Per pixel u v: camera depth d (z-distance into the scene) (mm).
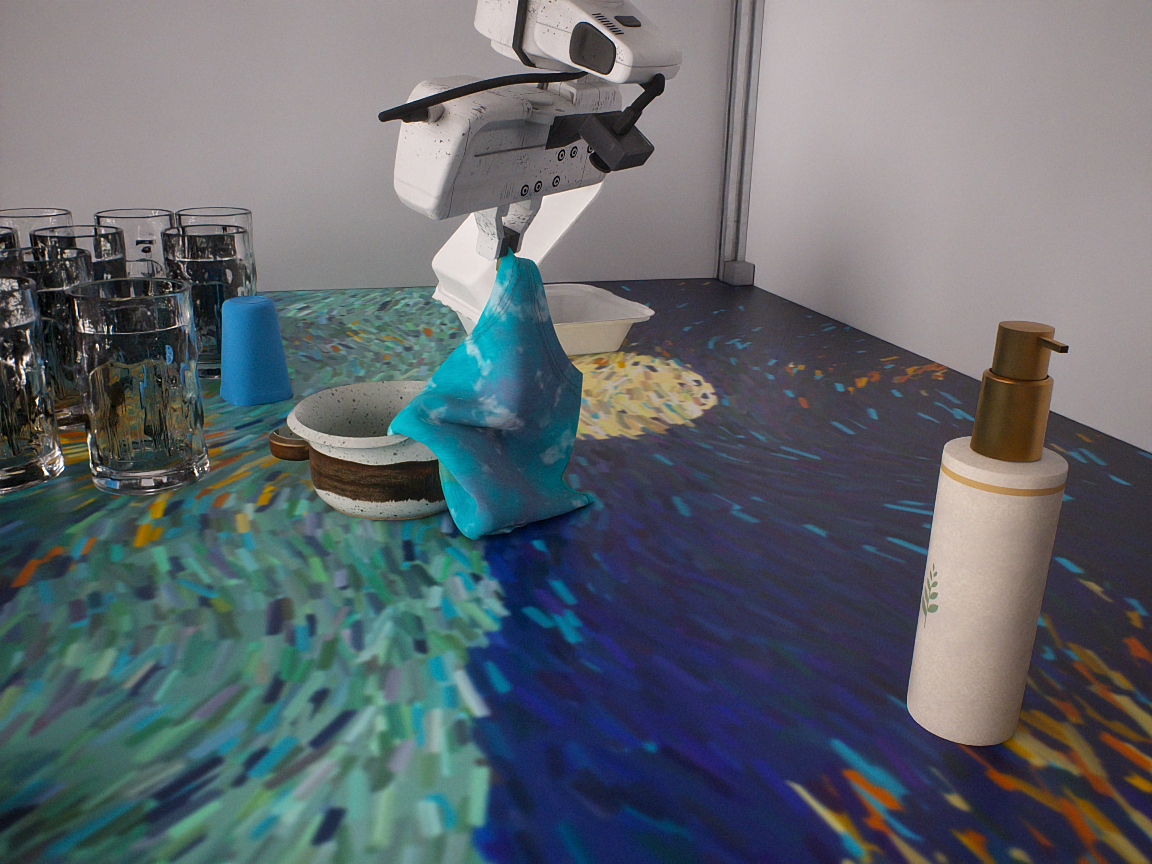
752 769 471
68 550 673
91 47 1352
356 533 709
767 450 894
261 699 515
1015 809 449
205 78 1403
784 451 893
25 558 660
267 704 511
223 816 433
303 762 468
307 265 1524
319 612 602
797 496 793
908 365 1190
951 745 492
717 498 786
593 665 553
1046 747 493
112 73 1368
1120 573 677
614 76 576
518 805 444
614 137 606
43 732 485
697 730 499
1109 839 432
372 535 706
